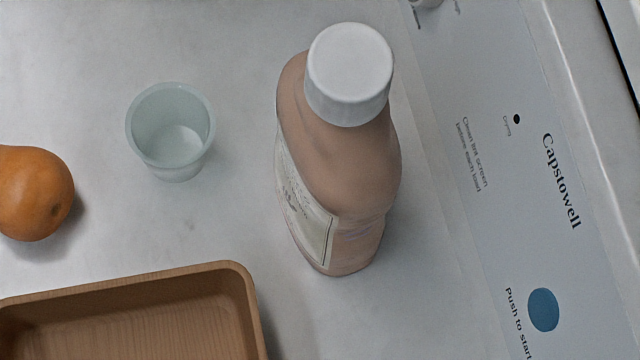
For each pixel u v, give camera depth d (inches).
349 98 26.07
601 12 41.55
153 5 38.13
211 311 34.85
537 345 32.78
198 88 37.30
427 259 35.91
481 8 33.60
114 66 37.39
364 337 35.07
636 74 12.42
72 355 34.23
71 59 37.40
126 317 34.63
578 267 30.99
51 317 33.95
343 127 27.67
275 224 36.02
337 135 27.89
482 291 34.93
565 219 31.28
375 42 26.54
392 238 36.07
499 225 33.81
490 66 33.49
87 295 32.96
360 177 28.67
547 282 32.16
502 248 33.78
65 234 35.60
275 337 34.94
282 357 34.76
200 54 37.67
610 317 30.07
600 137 30.37
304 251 34.81
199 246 35.69
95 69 37.33
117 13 37.98
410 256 35.92
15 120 36.66
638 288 29.27
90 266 35.33
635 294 29.32
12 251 35.35
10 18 37.75
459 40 34.66
